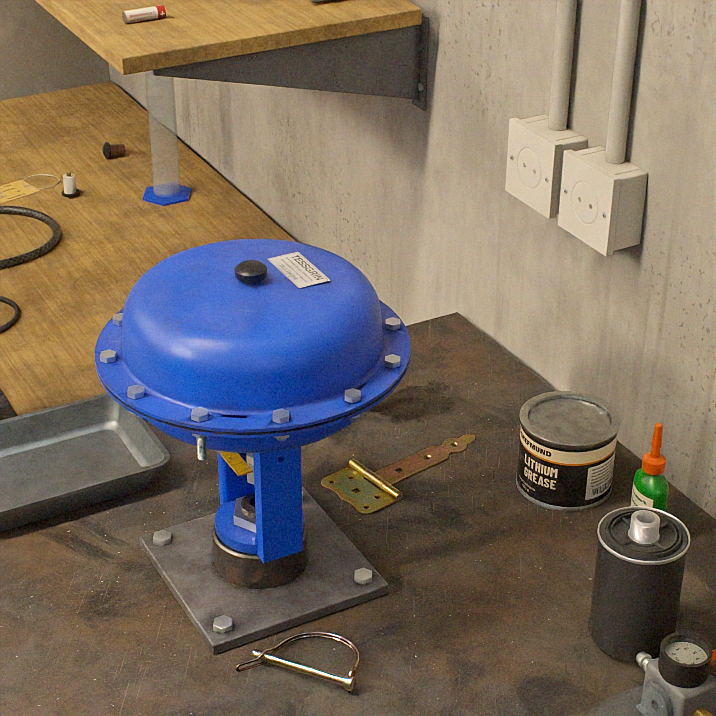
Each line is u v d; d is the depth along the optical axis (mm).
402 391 1696
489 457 1583
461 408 1666
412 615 1361
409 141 1888
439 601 1378
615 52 1437
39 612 1362
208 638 1315
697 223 1420
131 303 1247
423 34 1782
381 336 1271
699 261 1431
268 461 1293
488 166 1733
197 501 1512
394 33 1769
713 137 1369
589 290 1610
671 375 1515
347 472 1553
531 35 1590
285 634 1337
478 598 1382
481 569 1419
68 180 2375
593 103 1521
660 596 1259
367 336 1230
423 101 1821
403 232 1963
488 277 1795
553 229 1643
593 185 1479
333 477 1545
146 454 1563
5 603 1372
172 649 1319
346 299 1237
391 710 1255
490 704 1261
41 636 1333
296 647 1322
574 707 1259
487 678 1289
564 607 1371
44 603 1373
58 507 1478
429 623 1351
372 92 1792
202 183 2445
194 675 1291
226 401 1188
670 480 1562
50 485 1532
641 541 1261
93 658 1309
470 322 1838
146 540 1436
